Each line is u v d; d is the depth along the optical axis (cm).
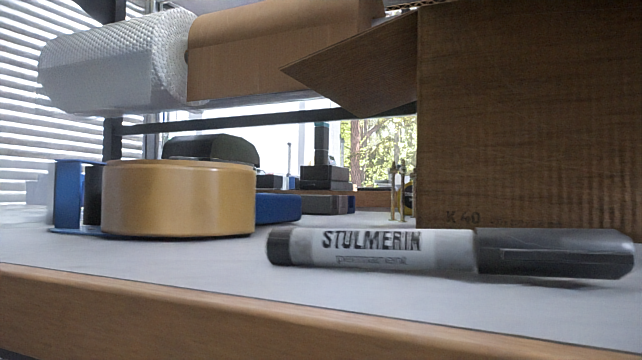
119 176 27.5
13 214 57.0
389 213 89.2
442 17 37.8
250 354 11.2
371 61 48.5
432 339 9.3
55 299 14.9
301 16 76.4
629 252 14.1
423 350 9.3
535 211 34.4
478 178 36.1
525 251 14.9
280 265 18.6
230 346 11.5
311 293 13.3
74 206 34.0
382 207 108.4
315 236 18.0
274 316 11.0
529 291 14.2
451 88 37.3
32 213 60.7
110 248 23.5
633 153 31.9
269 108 615.0
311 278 15.8
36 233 31.6
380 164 807.5
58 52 103.5
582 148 33.2
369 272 17.3
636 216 31.7
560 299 13.1
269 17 79.6
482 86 36.3
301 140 701.7
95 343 13.9
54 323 14.9
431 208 37.6
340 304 12.0
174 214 26.9
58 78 103.9
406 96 65.1
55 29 326.9
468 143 36.6
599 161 32.8
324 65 46.5
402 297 13.0
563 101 33.9
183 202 27.2
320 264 18.1
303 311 11.2
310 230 18.4
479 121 36.3
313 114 100.0
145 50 90.1
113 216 27.8
